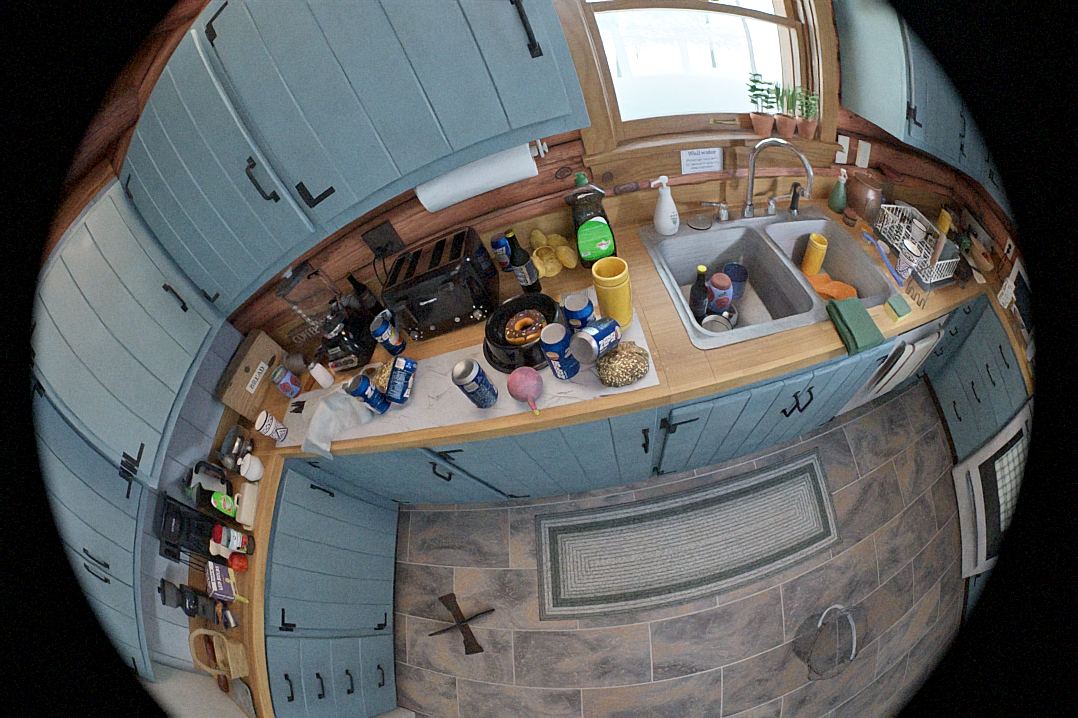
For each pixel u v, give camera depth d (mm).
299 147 391
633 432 759
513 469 947
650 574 1053
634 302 721
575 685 835
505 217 933
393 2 216
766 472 1101
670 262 873
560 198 890
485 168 595
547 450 822
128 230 259
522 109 414
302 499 913
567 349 576
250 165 369
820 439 1060
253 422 1019
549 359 599
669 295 700
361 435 747
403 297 743
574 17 418
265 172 406
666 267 750
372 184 496
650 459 960
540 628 1043
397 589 1296
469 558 1324
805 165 485
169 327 483
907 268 405
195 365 593
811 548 814
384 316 940
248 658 369
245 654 373
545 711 773
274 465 818
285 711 312
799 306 611
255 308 1101
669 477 1274
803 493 969
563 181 833
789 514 952
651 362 612
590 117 650
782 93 471
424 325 825
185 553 509
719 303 774
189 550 579
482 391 616
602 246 779
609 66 569
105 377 218
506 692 868
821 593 670
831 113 446
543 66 350
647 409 659
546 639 1005
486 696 866
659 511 1198
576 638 977
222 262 544
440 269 718
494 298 826
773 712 397
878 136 417
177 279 517
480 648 1018
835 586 648
